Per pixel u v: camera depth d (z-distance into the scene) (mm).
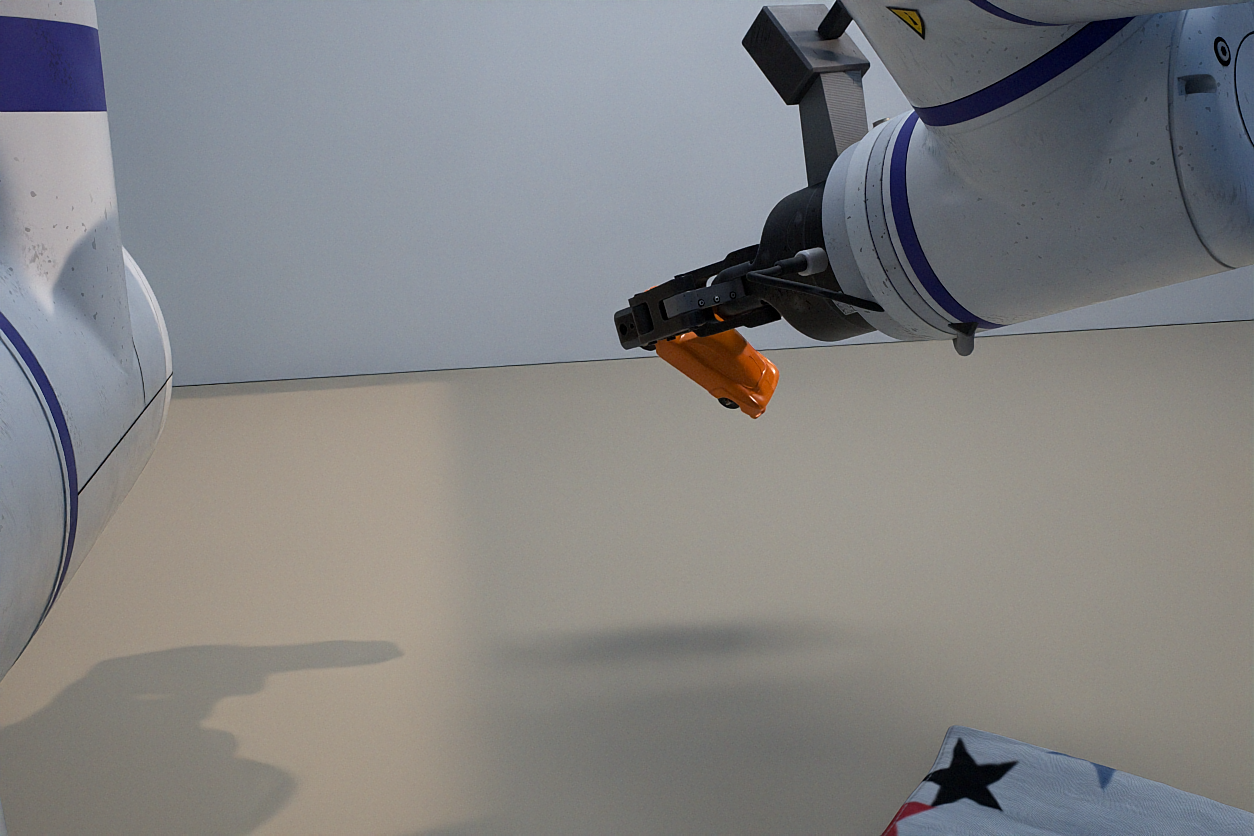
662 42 1354
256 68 1314
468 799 539
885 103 1398
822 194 528
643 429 1132
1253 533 813
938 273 465
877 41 417
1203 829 472
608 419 1172
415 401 1276
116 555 860
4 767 582
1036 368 1309
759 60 544
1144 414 1112
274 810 537
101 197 378
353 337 1402
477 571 803
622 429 1134
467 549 844
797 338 1460
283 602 765
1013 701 605
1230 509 860
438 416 1210
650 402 1231
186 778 566
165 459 1098
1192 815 477
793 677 639
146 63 1301
